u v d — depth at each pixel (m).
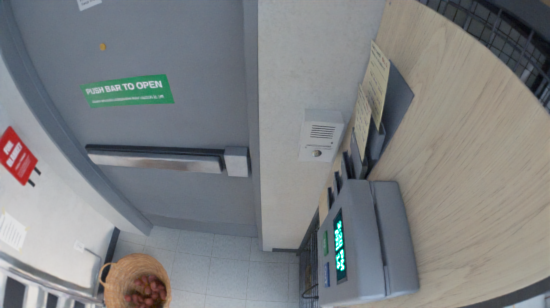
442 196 0.208
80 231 1.157
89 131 0.812
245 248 1.681
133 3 0.415
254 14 0.381
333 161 0.750
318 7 0.366
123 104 0.697
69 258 1.001
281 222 1.188
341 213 0.320
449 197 0.196
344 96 0.538
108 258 1.446
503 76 0.114
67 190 1.055
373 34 0.397
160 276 1.375
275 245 1.541
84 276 1.116
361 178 0.439
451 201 0.192
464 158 0.176
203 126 0.789
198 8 0.453
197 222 1.556
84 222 1.211
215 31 0.507
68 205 1.058
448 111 0.200
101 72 0.578
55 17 0.371
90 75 0.580
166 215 1.509
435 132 0.227
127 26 0.466
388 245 0.253
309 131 0.574
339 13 0.371
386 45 0.344
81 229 1.170
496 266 0.112
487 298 0.110
